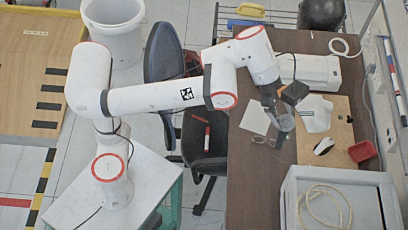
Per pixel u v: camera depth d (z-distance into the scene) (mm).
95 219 1654
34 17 2996
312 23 2173
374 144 1769
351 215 1398
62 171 2468
